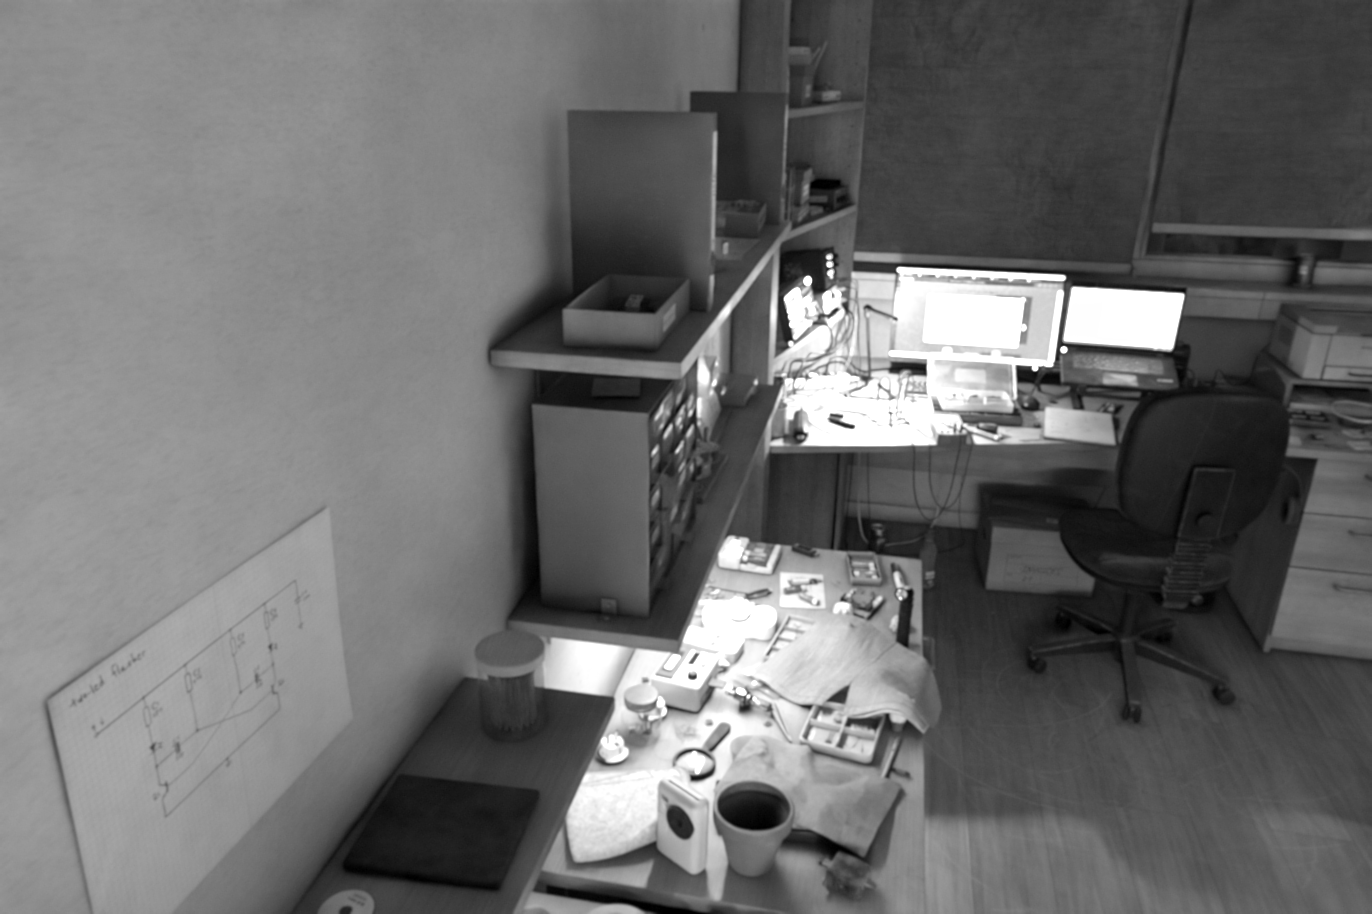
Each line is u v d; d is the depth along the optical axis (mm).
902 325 3575
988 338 3527
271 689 796
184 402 671
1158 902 2380
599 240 1339
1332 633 3293
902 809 1558
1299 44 3359
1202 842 2564
